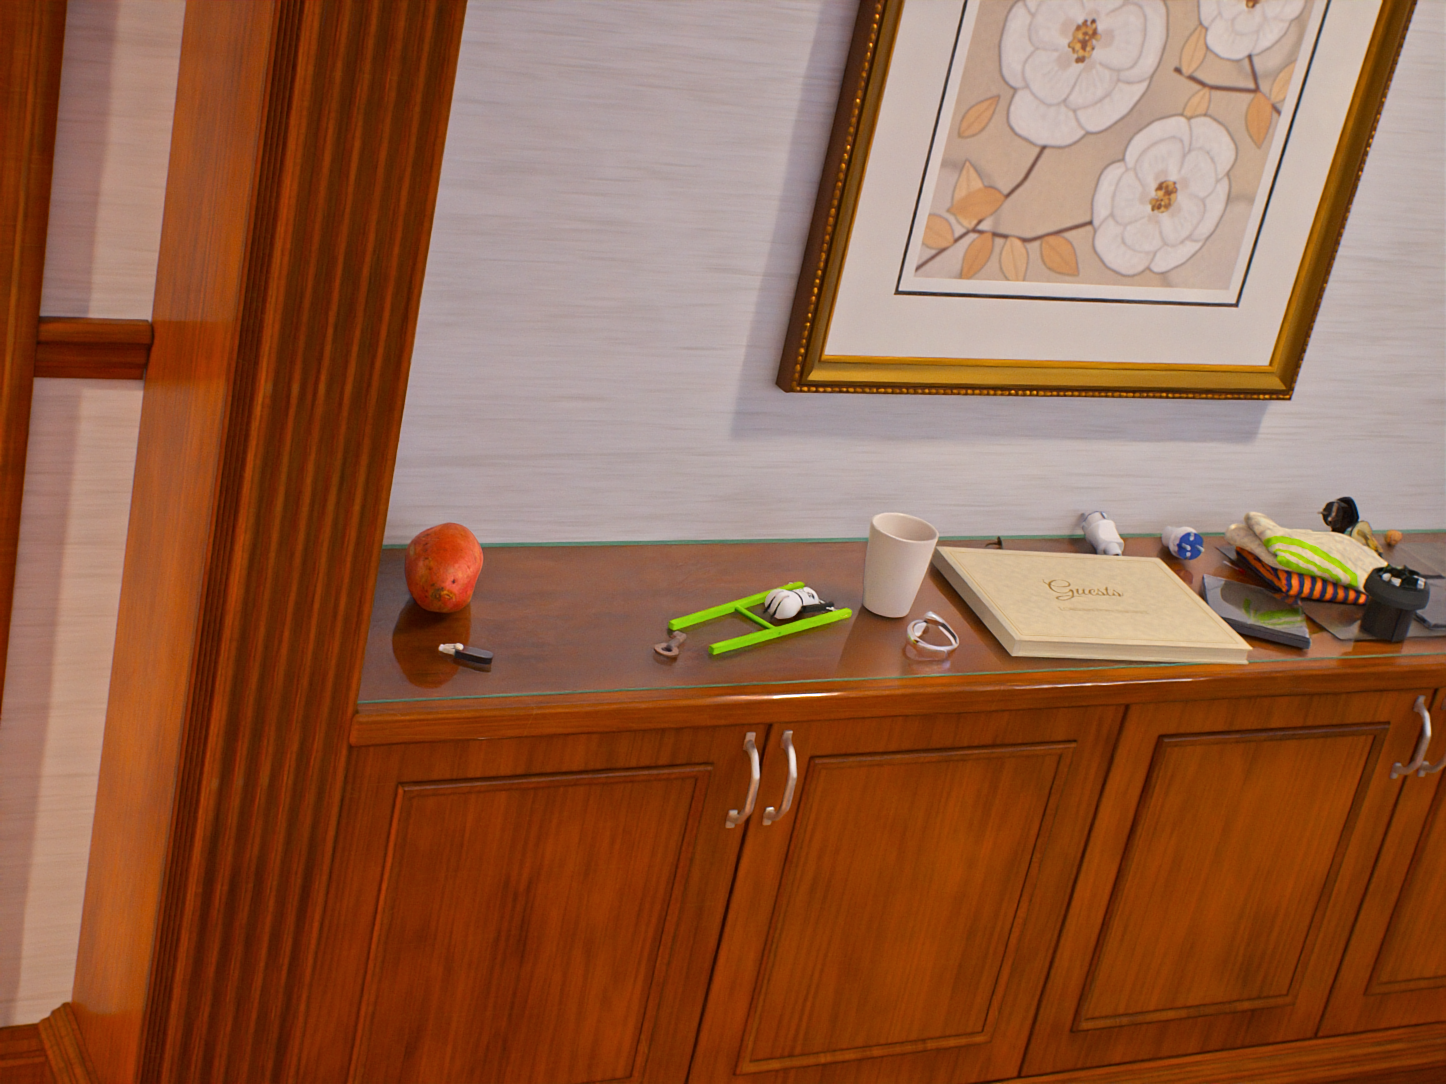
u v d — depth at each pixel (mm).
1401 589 3057
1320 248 3137
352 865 2496
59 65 2356
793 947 2817
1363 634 3091
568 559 2841
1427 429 3417
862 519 3054
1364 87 3058
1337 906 3211
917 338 2936
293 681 2365
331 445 2269
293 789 2419
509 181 2639
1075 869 2965
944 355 2965
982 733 2799
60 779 2723
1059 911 2986
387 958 2568
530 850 2587
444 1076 2673
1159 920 3072
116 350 2514
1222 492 3301
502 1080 2712
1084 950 3036
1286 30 2976
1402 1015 3373
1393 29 3027
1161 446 3217
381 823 2488
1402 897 3251
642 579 2830
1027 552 3067
